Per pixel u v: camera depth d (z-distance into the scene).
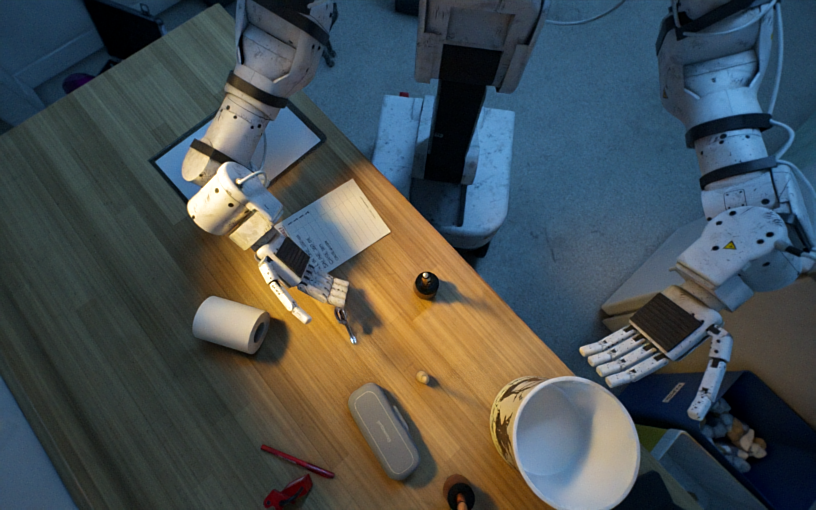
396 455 0.647
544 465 0.670
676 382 1.306
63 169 0.836
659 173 1.821
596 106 1.921
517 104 1.920
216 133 0.624
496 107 1.914
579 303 1.649
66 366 0.724
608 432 0.602
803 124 1.768
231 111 0.624
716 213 0.543
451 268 0.782
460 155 1.089
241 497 0.667
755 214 0.481
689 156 1.848
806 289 0.825
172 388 0.715
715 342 0.485
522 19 0.655
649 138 1.873
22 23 1.721
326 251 0.787
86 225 0.801
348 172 0.839
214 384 0.717
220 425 0.698
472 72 0.790
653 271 1.451
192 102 0.885
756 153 0.532
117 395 0.711
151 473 0.676
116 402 0.707
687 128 0.618
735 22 0.558
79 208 0.811
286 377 0.722
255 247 0.632
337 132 0.866
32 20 1.737
